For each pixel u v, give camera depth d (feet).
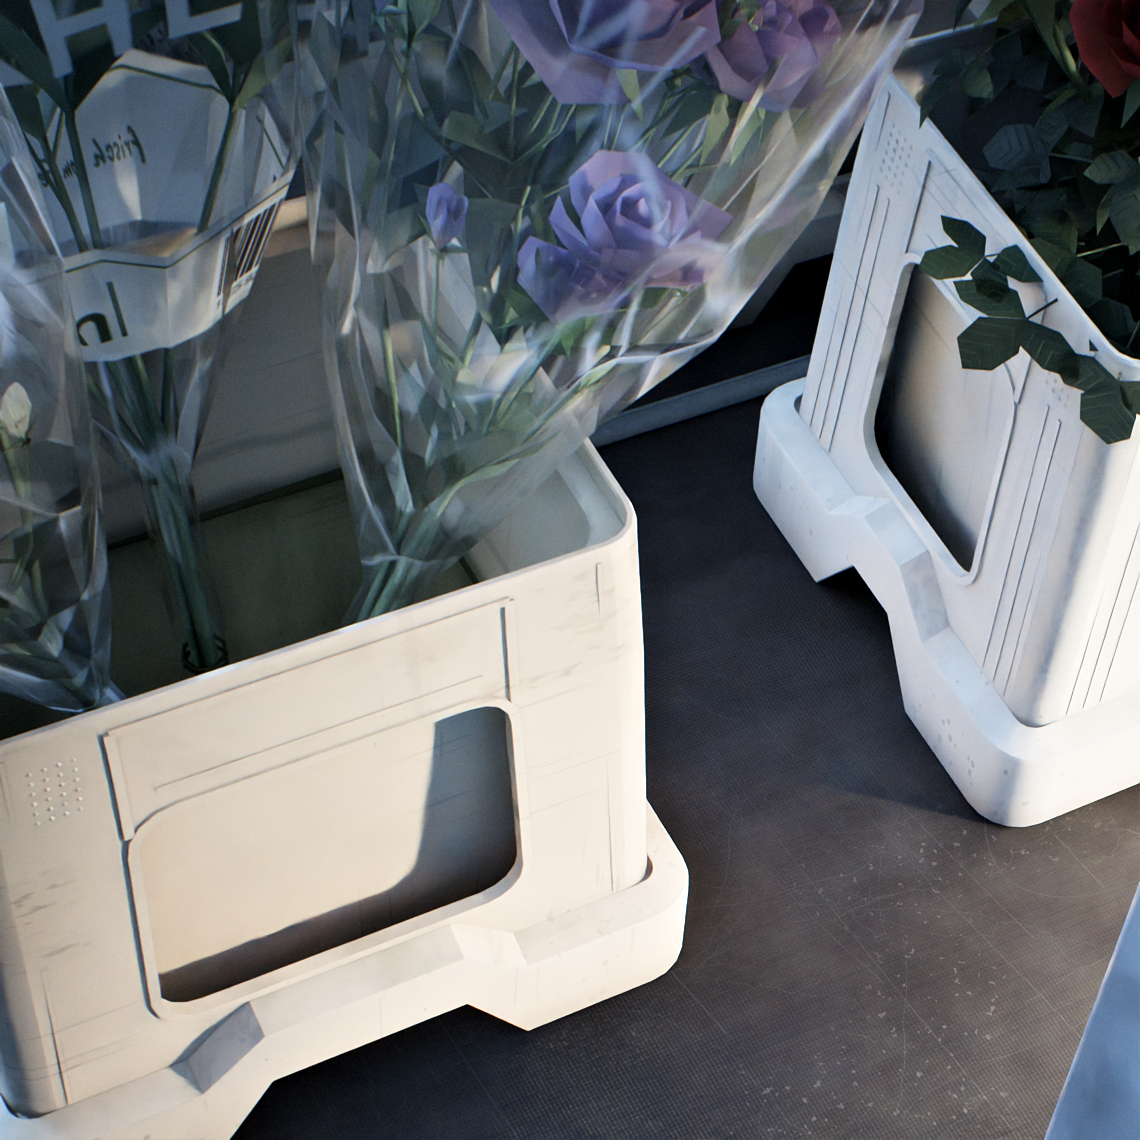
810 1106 3.518
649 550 4.017
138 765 2.746
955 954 3.689
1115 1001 1.726
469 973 3.303
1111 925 3.757
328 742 2.881
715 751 3.823
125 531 3.329
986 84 3.048
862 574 3.857
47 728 2.640
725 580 4.006
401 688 2.878
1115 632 3.606
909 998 3.637
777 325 5.395
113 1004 3.042
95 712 2.660
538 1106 3.456
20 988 2.930
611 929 3.424
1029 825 3.823
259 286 3.143
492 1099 3.451
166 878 3.019
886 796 3.825
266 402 3.289
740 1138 3.475
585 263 2.396
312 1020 3.198
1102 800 3.881
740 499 4.103
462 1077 3.463
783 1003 3.601
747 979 3.614
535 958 3.381
